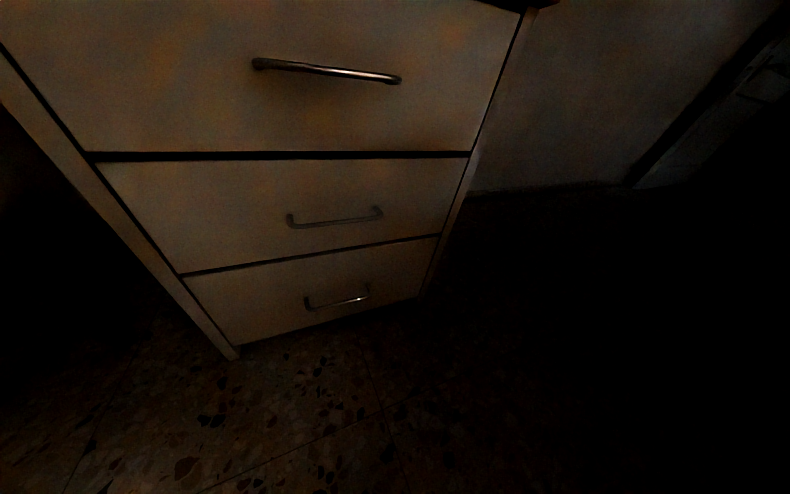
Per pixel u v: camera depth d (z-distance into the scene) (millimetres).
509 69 266
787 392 482
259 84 193
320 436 361
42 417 355
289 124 220
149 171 204
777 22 1300
